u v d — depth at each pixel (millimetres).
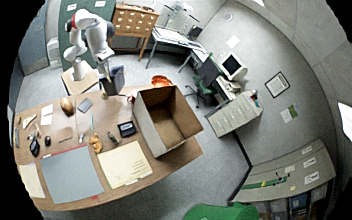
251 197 1217
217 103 2814
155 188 1175
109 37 382
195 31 2321
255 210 729
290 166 1171
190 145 899
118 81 585
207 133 2165
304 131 1253
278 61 1477
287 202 732
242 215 641
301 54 1038
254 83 1993
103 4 642
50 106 368
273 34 1350
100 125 594
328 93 642
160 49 2664
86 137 499
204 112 2443
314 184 408
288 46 1204
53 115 374
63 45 669
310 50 654
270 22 1271
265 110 1914
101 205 680
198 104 2340
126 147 620
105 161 500
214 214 848
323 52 361
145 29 1545
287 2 352
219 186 1644
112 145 583
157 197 1114
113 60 1827
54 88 861
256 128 2126
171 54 3031
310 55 739
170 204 1129
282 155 1658
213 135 2225
